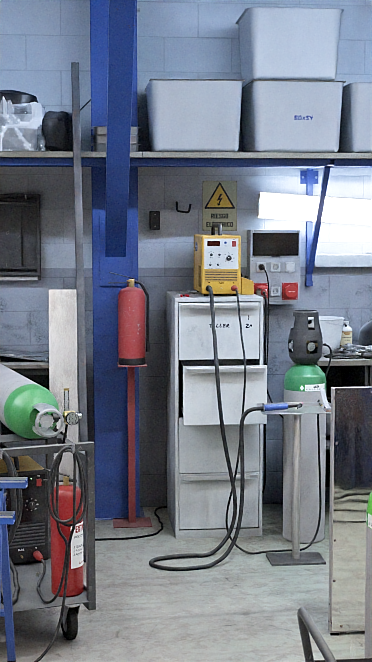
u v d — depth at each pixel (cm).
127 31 527.8
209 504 616.4
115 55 537.6
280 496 692.4
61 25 651.4
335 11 605.6
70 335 613.3
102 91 633.9
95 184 638.6
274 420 687.3
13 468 429.7
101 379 650.0
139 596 522.7
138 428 655.0
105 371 649.7
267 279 653.0
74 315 615.1
